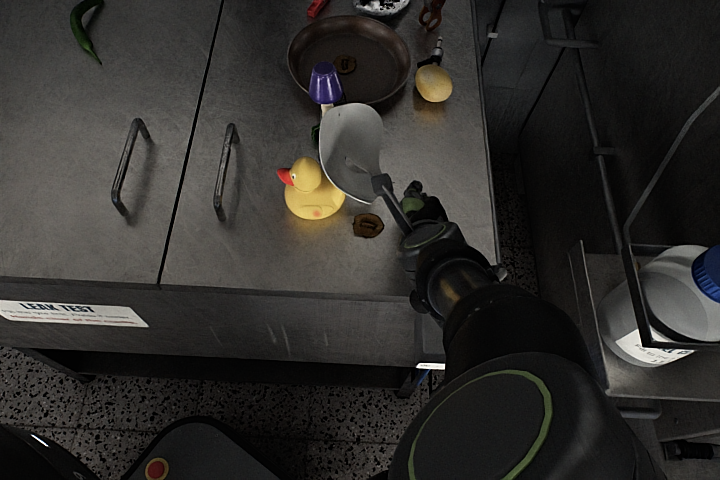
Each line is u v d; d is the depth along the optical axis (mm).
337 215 732
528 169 1536
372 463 1293
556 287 1294
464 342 254
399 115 820
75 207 724
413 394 1374
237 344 943
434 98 803
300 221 725
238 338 908
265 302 739
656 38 923
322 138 662
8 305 797
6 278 679
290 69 817
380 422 1338
